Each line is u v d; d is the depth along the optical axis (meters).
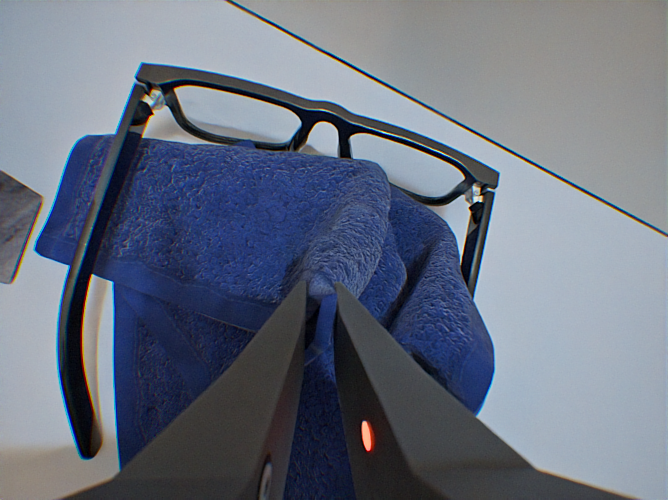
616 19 0.142
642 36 0.143
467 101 0.208
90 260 0.152
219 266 0.164
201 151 0.175
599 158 0.203
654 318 0.220
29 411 0.170
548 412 0.201
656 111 0.166
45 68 0.199
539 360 0.206
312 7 0.199
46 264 0.182
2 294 0.177
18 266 0.180
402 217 0.194
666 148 0.180
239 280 0.162
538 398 0.202
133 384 0.173
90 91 0.200
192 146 0.177
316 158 0.178
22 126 0.192
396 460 0.058
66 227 0.180
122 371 0.174
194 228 0.167
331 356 0.158
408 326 0.138
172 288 0.163
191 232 0.167
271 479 0.066
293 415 0.087
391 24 0.187
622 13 0.140
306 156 0.178
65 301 0.144
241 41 0.217
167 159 0.175
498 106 0.202
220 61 0.213
